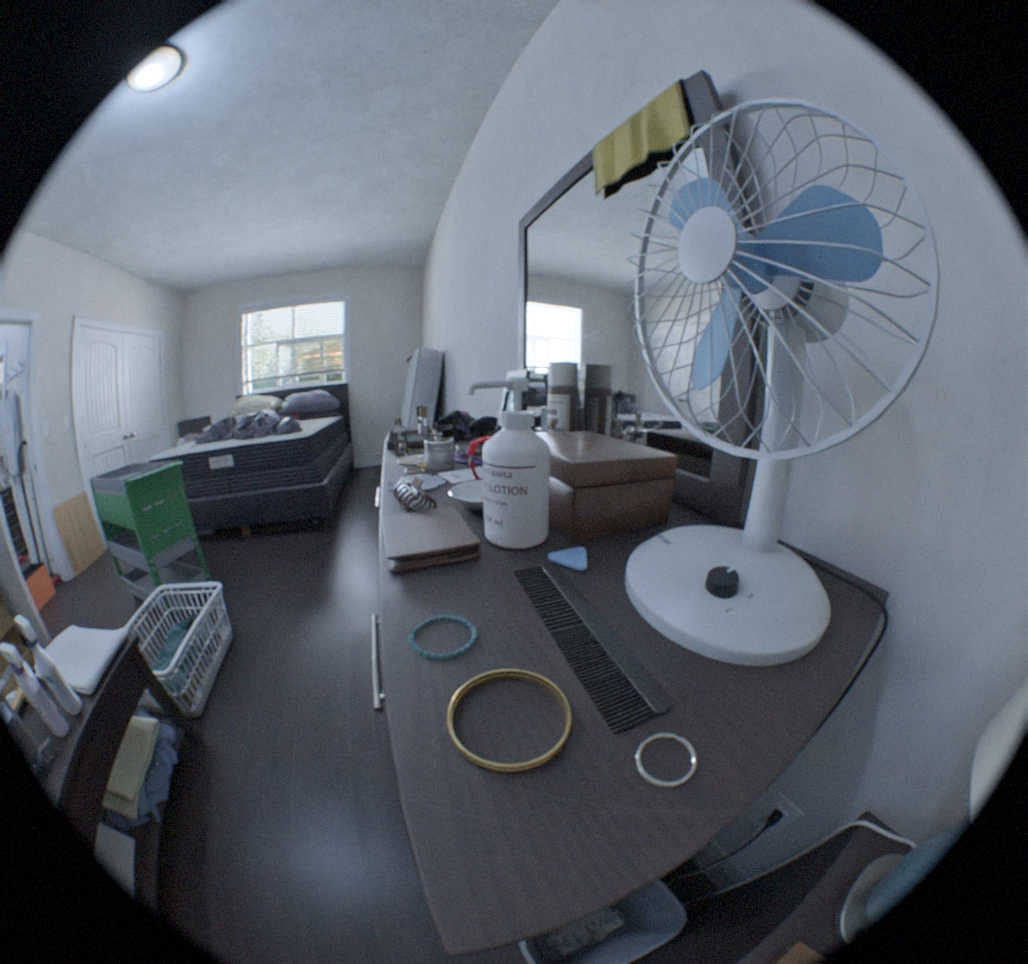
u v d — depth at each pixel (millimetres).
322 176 1458
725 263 149
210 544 1826
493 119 1053
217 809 347
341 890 285
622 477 356
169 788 304
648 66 277
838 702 192
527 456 313
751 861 248
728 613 185
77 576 909
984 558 86
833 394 264
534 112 712
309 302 3340
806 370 292
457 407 2205
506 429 329
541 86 621
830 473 282
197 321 2712
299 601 1398
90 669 228
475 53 629
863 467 239
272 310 3167
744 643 169
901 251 124
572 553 322
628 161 387
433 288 2985
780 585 194
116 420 1606
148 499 896
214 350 2954
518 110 808
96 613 757
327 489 2152
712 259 158
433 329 3079
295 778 564
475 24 432
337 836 434
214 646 930
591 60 386
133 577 1065
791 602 177
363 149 1288
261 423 1963
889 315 171
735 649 169
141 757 276
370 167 1511
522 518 330
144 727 365
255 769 537
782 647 159
